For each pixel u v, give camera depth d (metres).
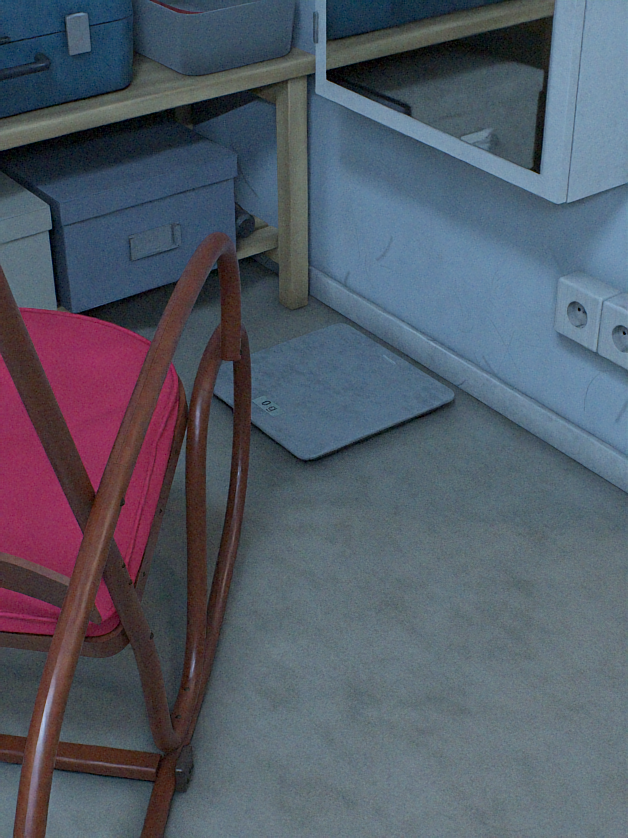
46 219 2.086
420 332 2.284
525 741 1.586
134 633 1.324
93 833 1.474
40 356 1.508
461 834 1.472
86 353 1.507
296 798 1.515
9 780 1.537
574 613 1.773
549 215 1.952
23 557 1.346
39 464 1.426
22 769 0.994
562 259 1.960
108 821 1.488
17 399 1.482
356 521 1.938
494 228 2.057
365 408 2.141
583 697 1.645
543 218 1.964
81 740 1.588
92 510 1.109
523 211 1.993
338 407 2.144
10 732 1.599
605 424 1.999
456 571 1.845
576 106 1.655
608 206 1.854
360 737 1.592
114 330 1.539
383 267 2.317
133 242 2.199
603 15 1.613
